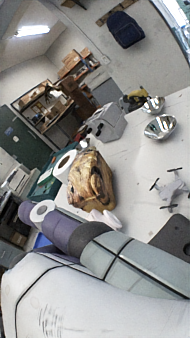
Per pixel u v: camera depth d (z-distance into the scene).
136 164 0.461
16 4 0.872
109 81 1.760
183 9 0.999
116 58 1.376
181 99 0.505
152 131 0.478
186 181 0.294
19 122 2.951
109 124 0.605
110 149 0.645
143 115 0.643
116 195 0.433
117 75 1.548
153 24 0.914
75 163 0.429
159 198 0.322
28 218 0.076
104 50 1.335
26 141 3.011
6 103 2.754
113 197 0.415
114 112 0.635
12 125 2.806
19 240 2.147
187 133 0.378
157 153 0.424
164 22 0.850
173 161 0.359
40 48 3.300
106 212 0.307
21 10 1.012
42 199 0.897
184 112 0.444
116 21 0.939
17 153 2.794
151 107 0.605
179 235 0.206
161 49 1.108
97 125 0.621
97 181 0.364
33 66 3.519
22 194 2.163
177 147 0.377
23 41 2.254
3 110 2.678
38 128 3.323
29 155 3.004
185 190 0.261
